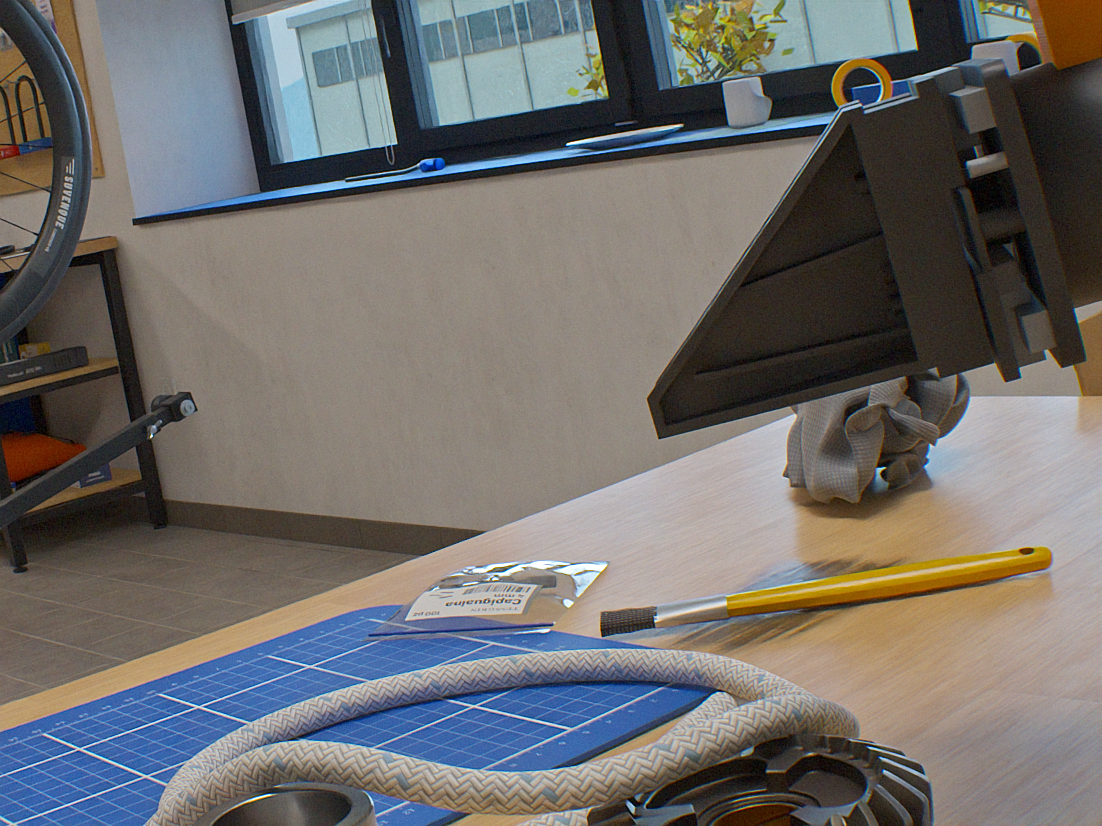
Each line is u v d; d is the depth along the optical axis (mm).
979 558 625
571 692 599
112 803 574
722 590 691
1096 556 623
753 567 713
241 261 4986
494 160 4533
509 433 4238
